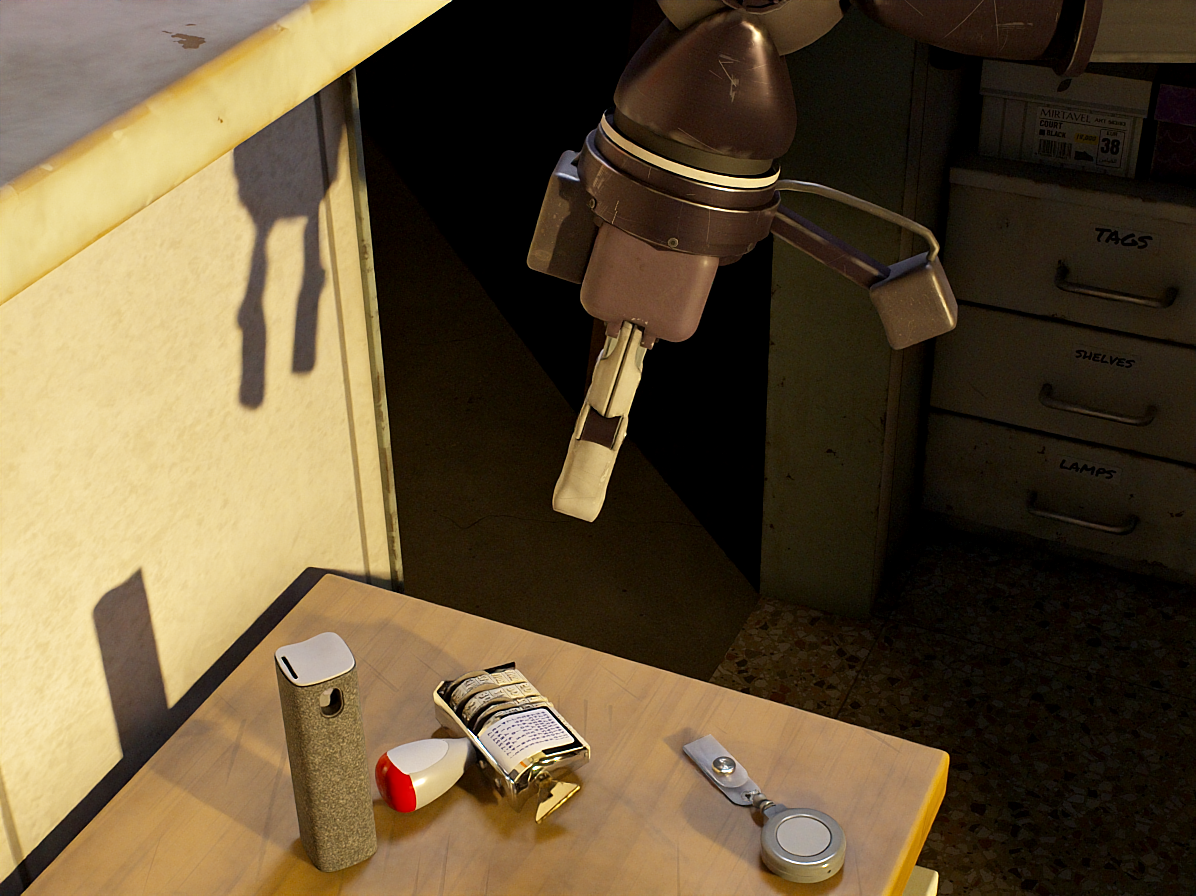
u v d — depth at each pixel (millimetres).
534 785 709
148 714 756
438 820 708
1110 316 1878
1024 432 1992
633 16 2030
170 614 755
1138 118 1803
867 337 1819
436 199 2904
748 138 586
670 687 770
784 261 1816
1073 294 1883
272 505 810
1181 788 1784
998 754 1828
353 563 891
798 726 748
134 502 715
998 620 2003
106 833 705
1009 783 1794
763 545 2011
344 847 682
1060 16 561
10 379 632
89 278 660
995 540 2125
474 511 2193
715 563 2098
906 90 1669
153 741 764
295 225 777
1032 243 1874
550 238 623
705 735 745
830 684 1920
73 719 709
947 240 1914
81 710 712
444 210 2871
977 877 1693
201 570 769
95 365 674
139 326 693
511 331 2550
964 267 1921
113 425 691
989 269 1910
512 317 2583
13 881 696
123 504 708
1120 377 1908
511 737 711
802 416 1901
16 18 308
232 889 680
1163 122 1794
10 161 260
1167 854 1712
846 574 1982
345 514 873
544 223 621
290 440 812
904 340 621
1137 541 1999
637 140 599
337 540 871
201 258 720
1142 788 1785
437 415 2372
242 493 785
